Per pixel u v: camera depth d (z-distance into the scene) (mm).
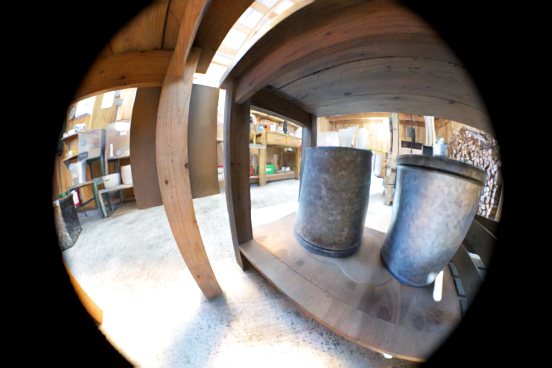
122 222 482
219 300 268
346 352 99
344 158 270
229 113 270
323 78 239
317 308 167
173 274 310
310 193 348
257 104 324
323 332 176
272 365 94
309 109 476
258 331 189
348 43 64
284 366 91
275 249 356
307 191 361
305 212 368
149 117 149
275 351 134
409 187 179
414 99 162
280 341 162
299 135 3384
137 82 78
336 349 117
